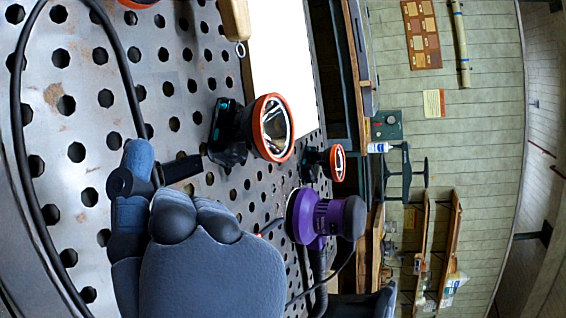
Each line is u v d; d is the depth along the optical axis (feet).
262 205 1.483
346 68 5.629
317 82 2.523
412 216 8.229
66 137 0.562
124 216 0.322
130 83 0.736
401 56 7.293
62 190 0.540
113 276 0.278
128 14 1.124
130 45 0.754
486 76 6.298
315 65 2.504
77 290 0.521
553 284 5.834
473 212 7.281
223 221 0.324
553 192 6.085
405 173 6.949
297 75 1.889
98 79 0.654
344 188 8.754
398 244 8.667
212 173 1.121
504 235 6.876
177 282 0.257
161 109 0.881
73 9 0.554
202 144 2.029
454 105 6.939
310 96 2.119
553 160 7.222
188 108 1.006
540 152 8.377
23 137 0.437
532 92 8.814
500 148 6.530
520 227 10.002
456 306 8.097
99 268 0.602
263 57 1.443
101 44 0.655
